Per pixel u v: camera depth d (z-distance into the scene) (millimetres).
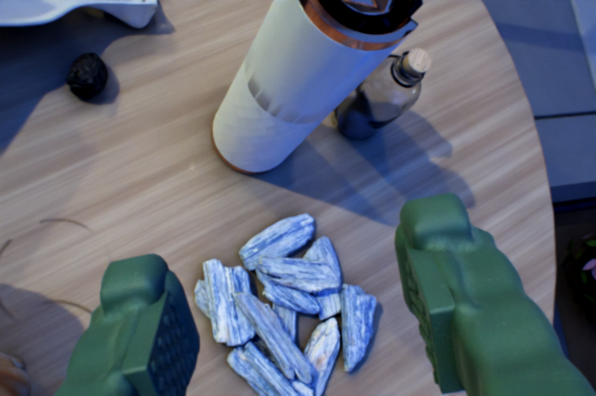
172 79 424
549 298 478
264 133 347
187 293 397
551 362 104
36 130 390
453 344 124
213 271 390
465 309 120
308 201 435
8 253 370
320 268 408
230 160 410
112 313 146
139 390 126
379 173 457
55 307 372
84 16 414
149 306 145
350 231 440
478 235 146
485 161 487
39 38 402
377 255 442
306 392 396
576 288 879
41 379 361
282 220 419
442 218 142
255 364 385
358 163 453
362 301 411
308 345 408
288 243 416
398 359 431
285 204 429
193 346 159
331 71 262
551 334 111
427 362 437
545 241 488
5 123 385
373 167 456
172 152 413
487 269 132
